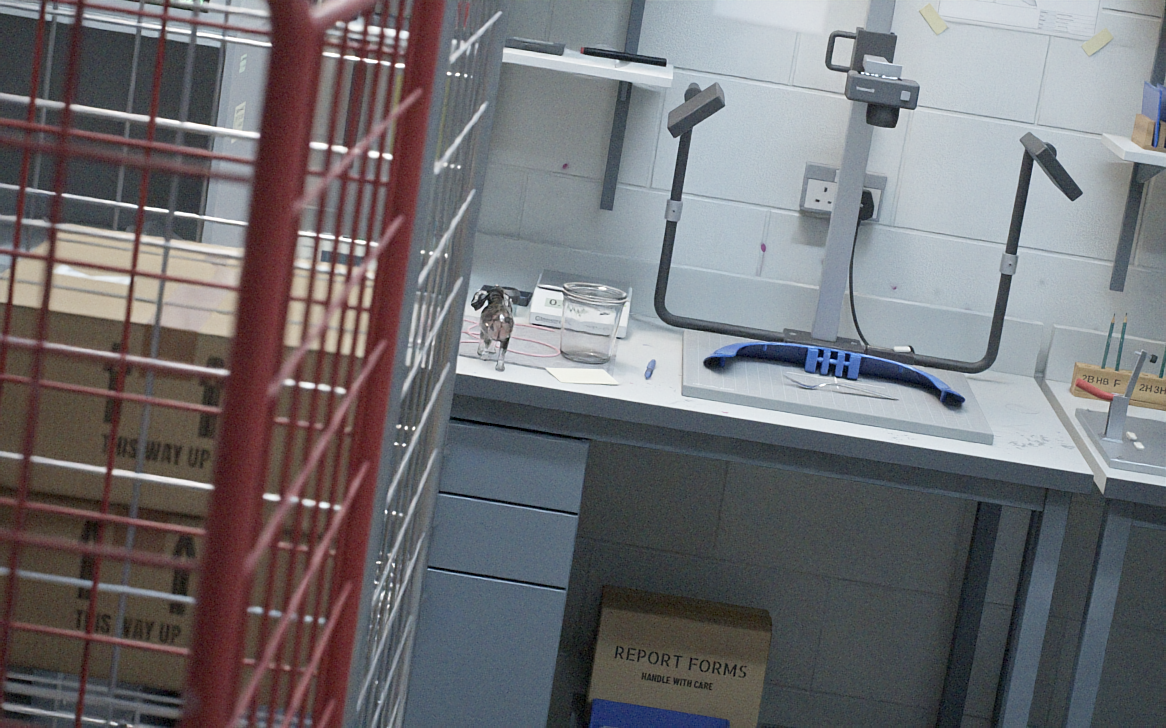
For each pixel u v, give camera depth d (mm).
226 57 3855
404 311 2024
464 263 2704
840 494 4558
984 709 4619
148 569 2225
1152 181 4436
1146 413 4305
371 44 4446
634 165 4466
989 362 4342
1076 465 3833
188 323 2199
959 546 4566
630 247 4492
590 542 4591
